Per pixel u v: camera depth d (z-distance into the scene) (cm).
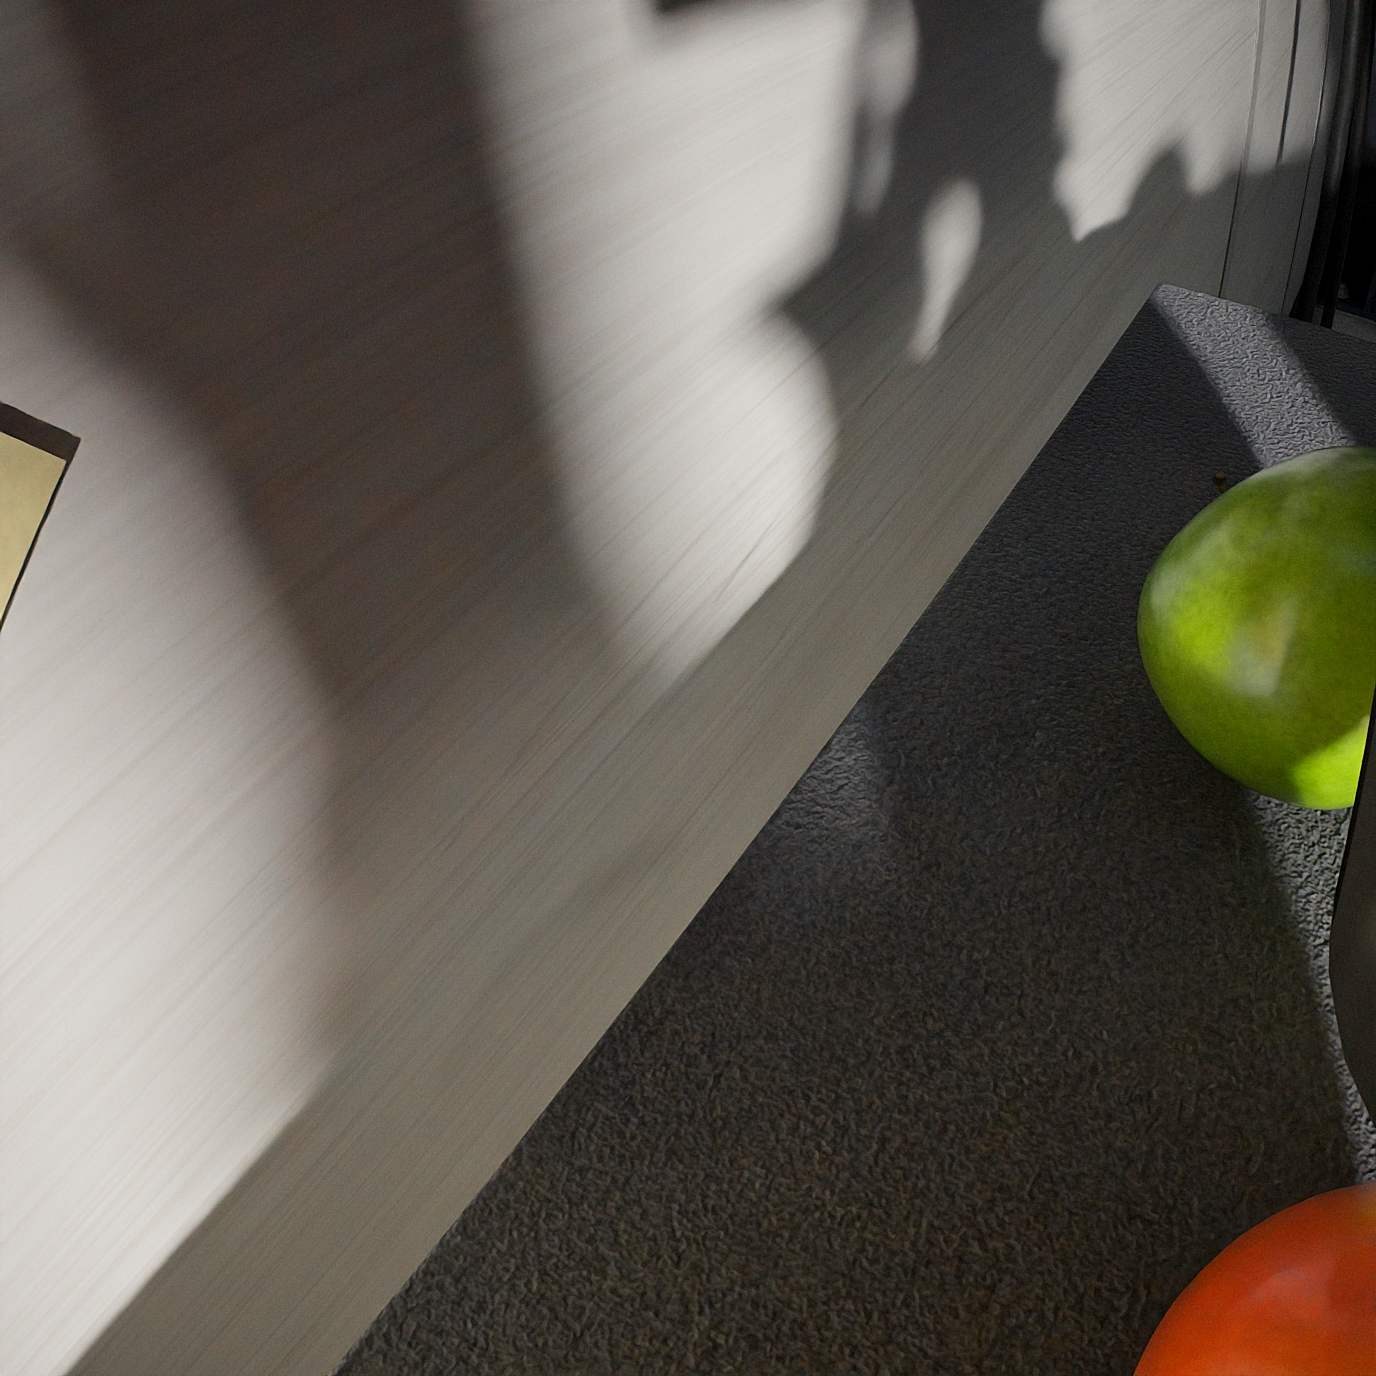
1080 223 46.7
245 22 12.5
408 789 21.6
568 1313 16.9
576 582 24.1
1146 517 30.0
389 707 20.3
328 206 15.0
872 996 20.7
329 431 16.8
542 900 27.7
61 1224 16.7
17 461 12.0
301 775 18.9
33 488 12.3
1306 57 104.1
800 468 31.4
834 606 37.3
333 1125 23.2
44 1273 16.5
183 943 17.7
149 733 15.7
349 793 20.2
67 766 14.6
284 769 18.5
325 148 14.6
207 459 15.0
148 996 17.3
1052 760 24.3
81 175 11.6
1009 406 46.4
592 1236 17.8
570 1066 32.6
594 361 21.8
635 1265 17.4
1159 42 49.0
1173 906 21.3
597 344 21.6
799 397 29.8
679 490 26.3
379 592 19.0
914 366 35.9
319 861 20.1
